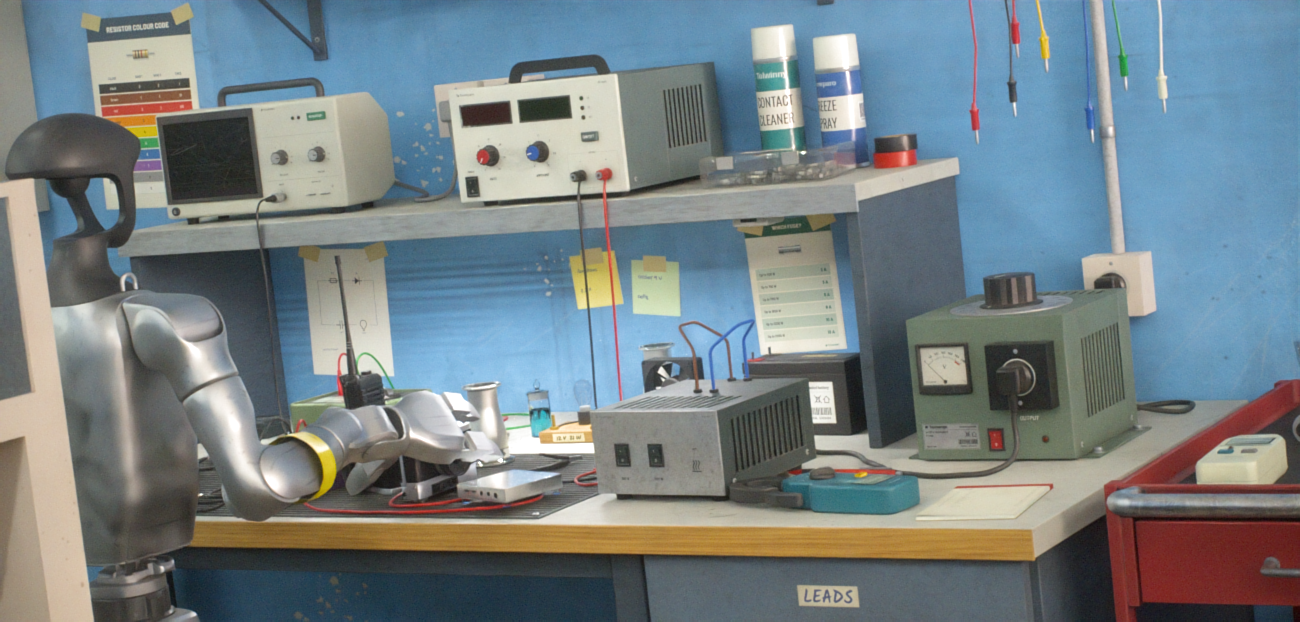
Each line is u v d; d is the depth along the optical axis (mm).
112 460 2672
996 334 2827
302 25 3722
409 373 3719
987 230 3218
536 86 3182
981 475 2772
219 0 3794
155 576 2783
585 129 3155
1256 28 3003
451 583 3738
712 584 2699
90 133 2700
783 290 3379
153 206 3920
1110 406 2898
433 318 3682
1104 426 2879
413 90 3638
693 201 3078
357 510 2975
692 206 3080
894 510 2624
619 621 2789
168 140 3555
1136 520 2515
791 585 2649
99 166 2697
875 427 3014
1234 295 3066
